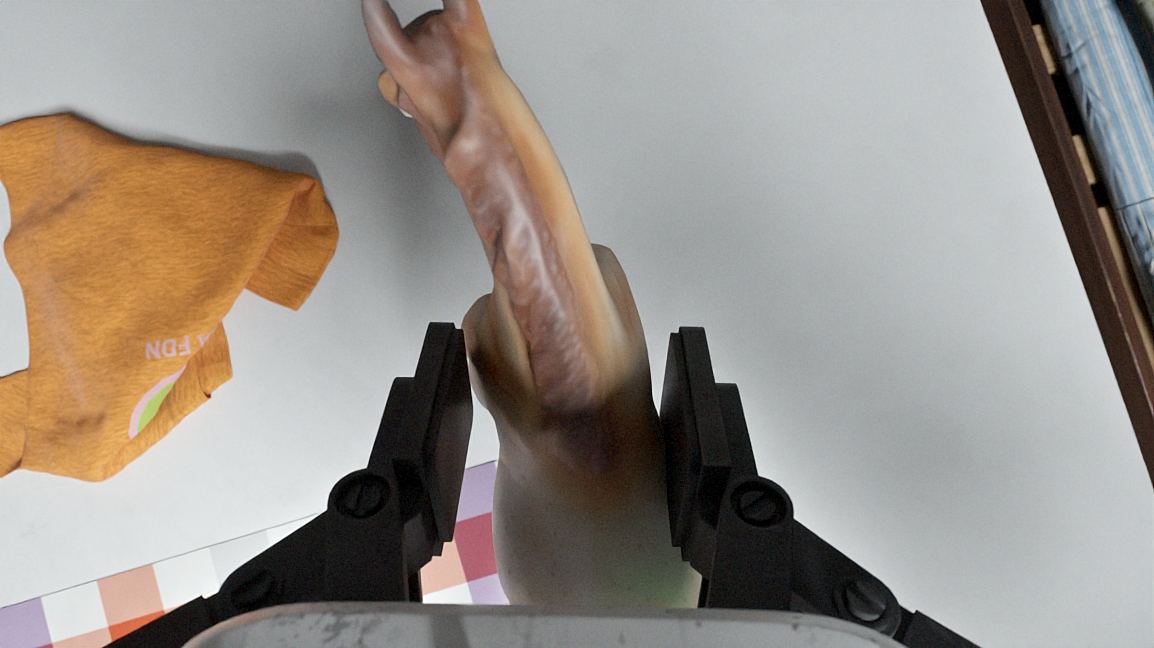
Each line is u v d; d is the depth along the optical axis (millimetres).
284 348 434
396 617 84
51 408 424
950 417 429
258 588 106
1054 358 431
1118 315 881
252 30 449
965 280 435
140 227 413
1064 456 427
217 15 450
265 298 432
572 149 442
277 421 430
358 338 434
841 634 84
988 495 425
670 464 145
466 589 421
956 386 430
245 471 428
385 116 444
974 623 420
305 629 83
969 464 427
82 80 447
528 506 148
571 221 112
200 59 448
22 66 448
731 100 444
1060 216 932
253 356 433
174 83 447
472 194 106
